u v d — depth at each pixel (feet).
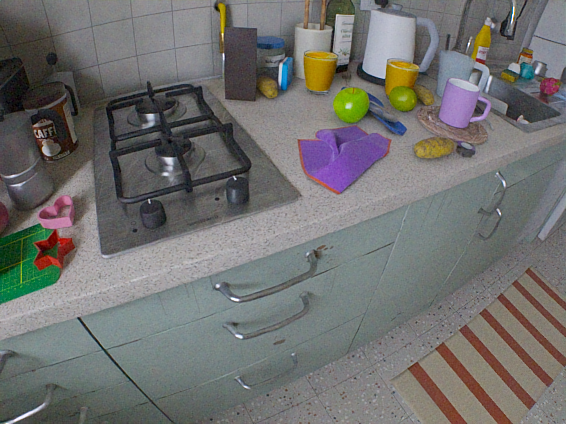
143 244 1.344
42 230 1.376
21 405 1.536
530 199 3.604
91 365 1.600
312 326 2.529
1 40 1.803
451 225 2.628
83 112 2.360
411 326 4.329
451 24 3.670
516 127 2.520
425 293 3.484
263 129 2.147
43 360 1.393
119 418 2.184
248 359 2.401
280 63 2.546
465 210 2.593
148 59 2.487
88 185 1.658
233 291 1.749
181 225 1.438
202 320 1.791
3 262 1.207
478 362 3.833
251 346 2.275
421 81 3.127
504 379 3.602
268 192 1.631
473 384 3.599
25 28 1.836
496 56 4.487
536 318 4.293
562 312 4.344
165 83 2.693
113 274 1.239
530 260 5.244
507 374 3.652
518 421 3.173
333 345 3.079
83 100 2.414
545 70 4.225
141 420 2.371
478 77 3.796
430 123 2.300
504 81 3.635
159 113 1.968
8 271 1.174
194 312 1.710
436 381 3.680
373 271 2.408
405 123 2.335
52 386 1.538
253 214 1.534
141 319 1.549
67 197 1.499
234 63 2.306
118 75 2.443
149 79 2.600
